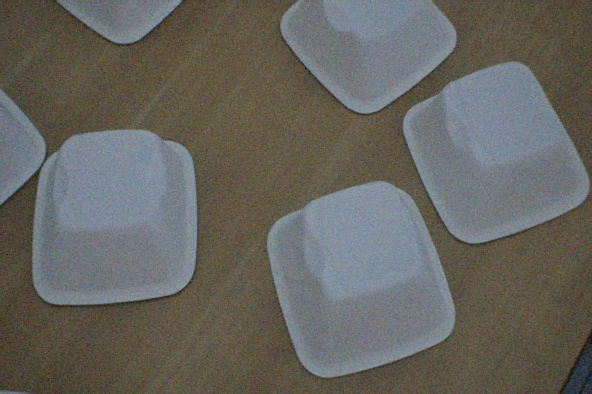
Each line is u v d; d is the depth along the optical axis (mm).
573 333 437
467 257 455
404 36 491
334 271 424
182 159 478
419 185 473
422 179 474
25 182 476
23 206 469
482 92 469
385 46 487
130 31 516
